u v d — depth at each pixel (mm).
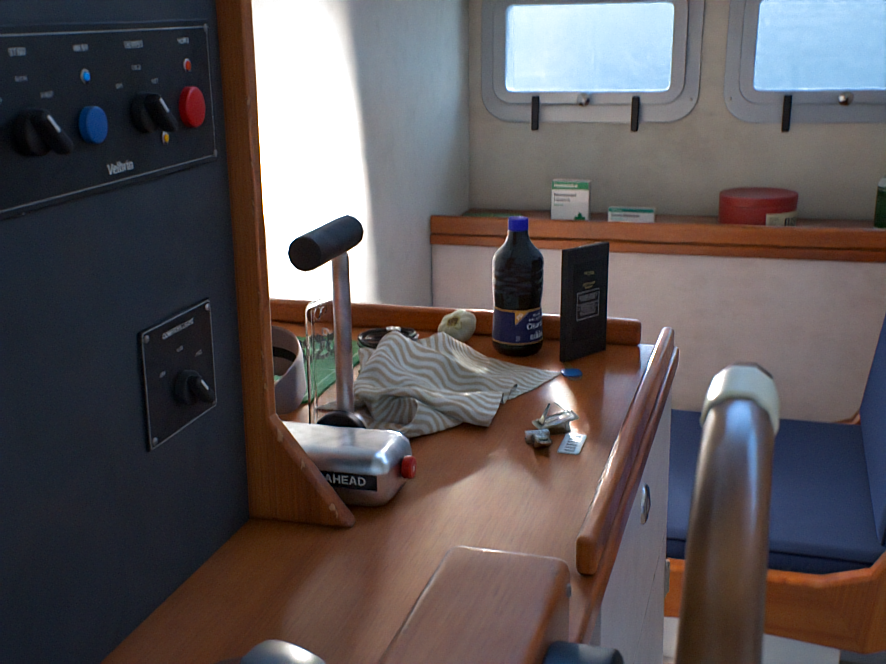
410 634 602
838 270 2280
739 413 511
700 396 2423
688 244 2335
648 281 2389
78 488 740
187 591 870
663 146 2623
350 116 1993
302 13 1775
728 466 479
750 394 523
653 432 1200
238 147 898
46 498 709
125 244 772
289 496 969
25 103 662
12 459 676
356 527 968
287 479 966
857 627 1625
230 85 887
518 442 1146
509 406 1247
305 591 866
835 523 1740
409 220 2345
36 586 707
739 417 508
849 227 2464
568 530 957
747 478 474
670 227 2335
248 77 885
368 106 2075
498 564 673
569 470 1077
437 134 2492
